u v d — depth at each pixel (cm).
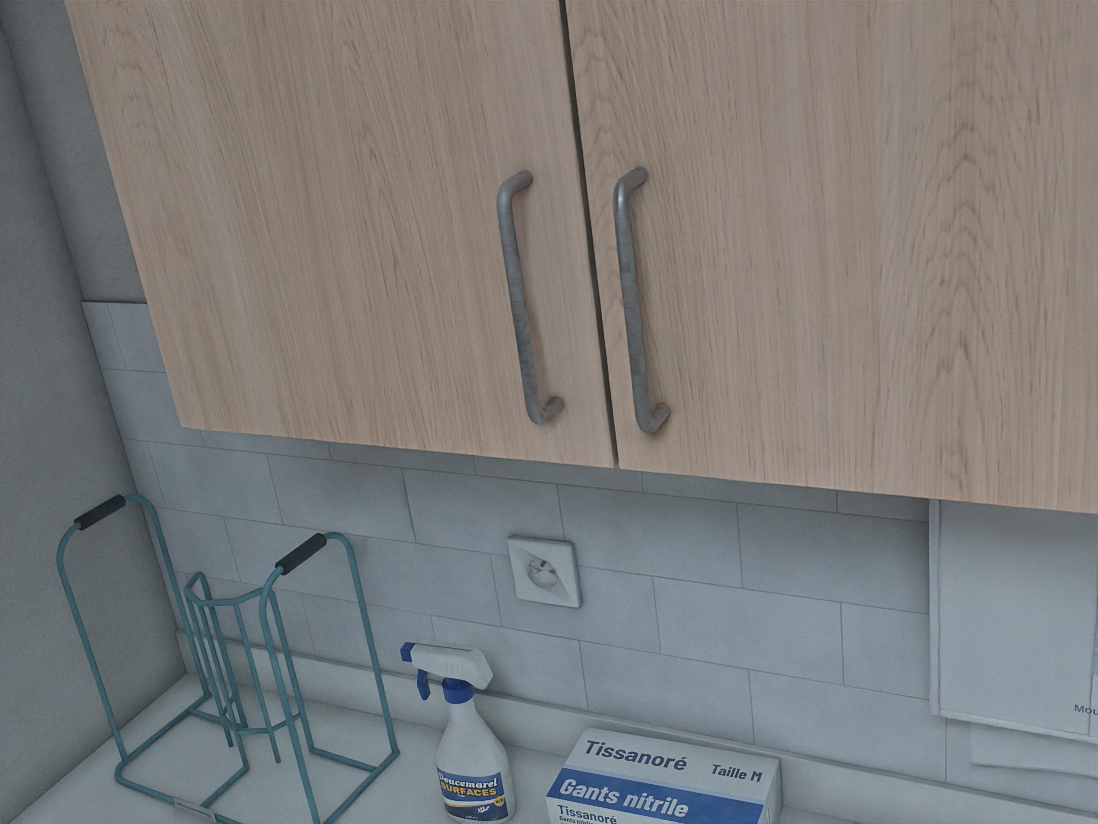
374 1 75.1
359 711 153.3
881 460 72.3
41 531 143.4
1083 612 92.3
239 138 84.5
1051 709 97.0
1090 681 94.5
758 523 115.0
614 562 125.1
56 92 134.6
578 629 131.3
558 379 80.6
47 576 144.7
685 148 69.8
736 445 76.5
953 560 95.5
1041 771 112.1
